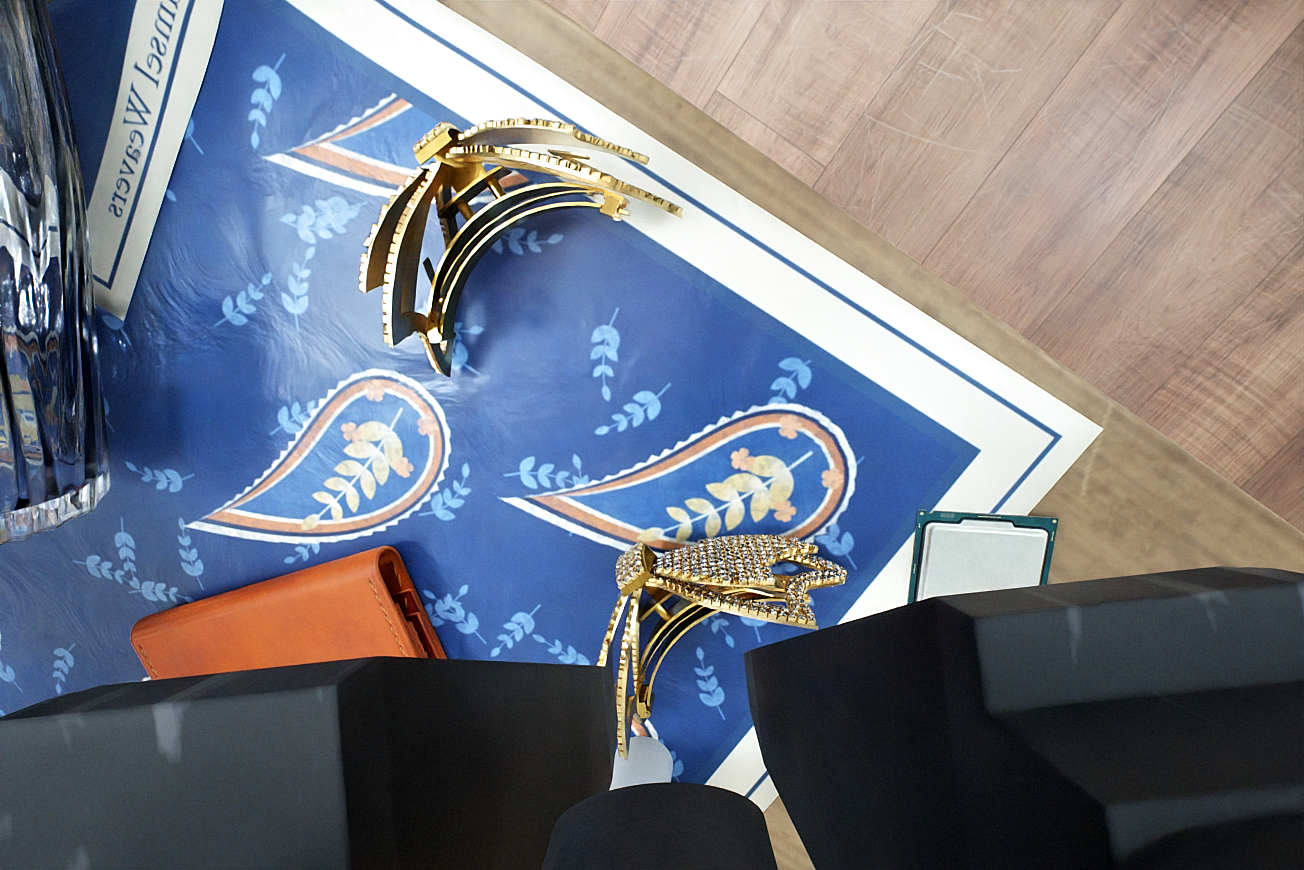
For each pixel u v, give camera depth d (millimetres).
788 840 211
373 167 174
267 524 209
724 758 206
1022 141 825
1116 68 791
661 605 177
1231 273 828
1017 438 168
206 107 177
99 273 194
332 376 192
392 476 197
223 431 202
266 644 203
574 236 171
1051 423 166
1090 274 852
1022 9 790
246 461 204
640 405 180
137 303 195
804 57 837
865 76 832
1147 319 856
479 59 163
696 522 187
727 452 180
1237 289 832
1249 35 764
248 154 178
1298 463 874
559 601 200
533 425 186
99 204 188
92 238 191
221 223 185
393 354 187
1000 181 840
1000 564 173
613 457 185
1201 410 874
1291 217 804
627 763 196
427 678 51
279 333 191
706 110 869
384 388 190
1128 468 166
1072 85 802
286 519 207
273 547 210
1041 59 800
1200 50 774
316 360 191
